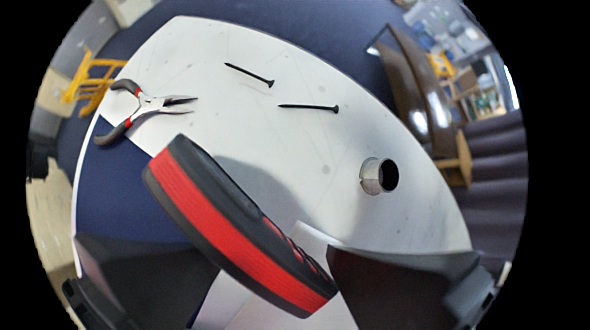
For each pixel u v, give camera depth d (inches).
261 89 4.56
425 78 26.63
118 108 3.68
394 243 5.07
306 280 2.34
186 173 2.15
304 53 4.90
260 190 4.39
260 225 2.48
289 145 4.59
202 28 4.35
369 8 51.76
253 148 4.43
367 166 4.72
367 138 5.05
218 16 35.95
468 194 31.83
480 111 61.26
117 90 3.65
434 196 5.73
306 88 4.79
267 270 2.27
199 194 2.17
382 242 4.96
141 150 3.81
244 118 4.43
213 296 3.94
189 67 4.23
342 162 4.82
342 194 4.76
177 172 2.12
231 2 37.09
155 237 3.76
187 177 2.15
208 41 4.37
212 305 3.89
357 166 4.90
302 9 41.47
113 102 3.62
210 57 4.36
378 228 4.95
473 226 24.11
